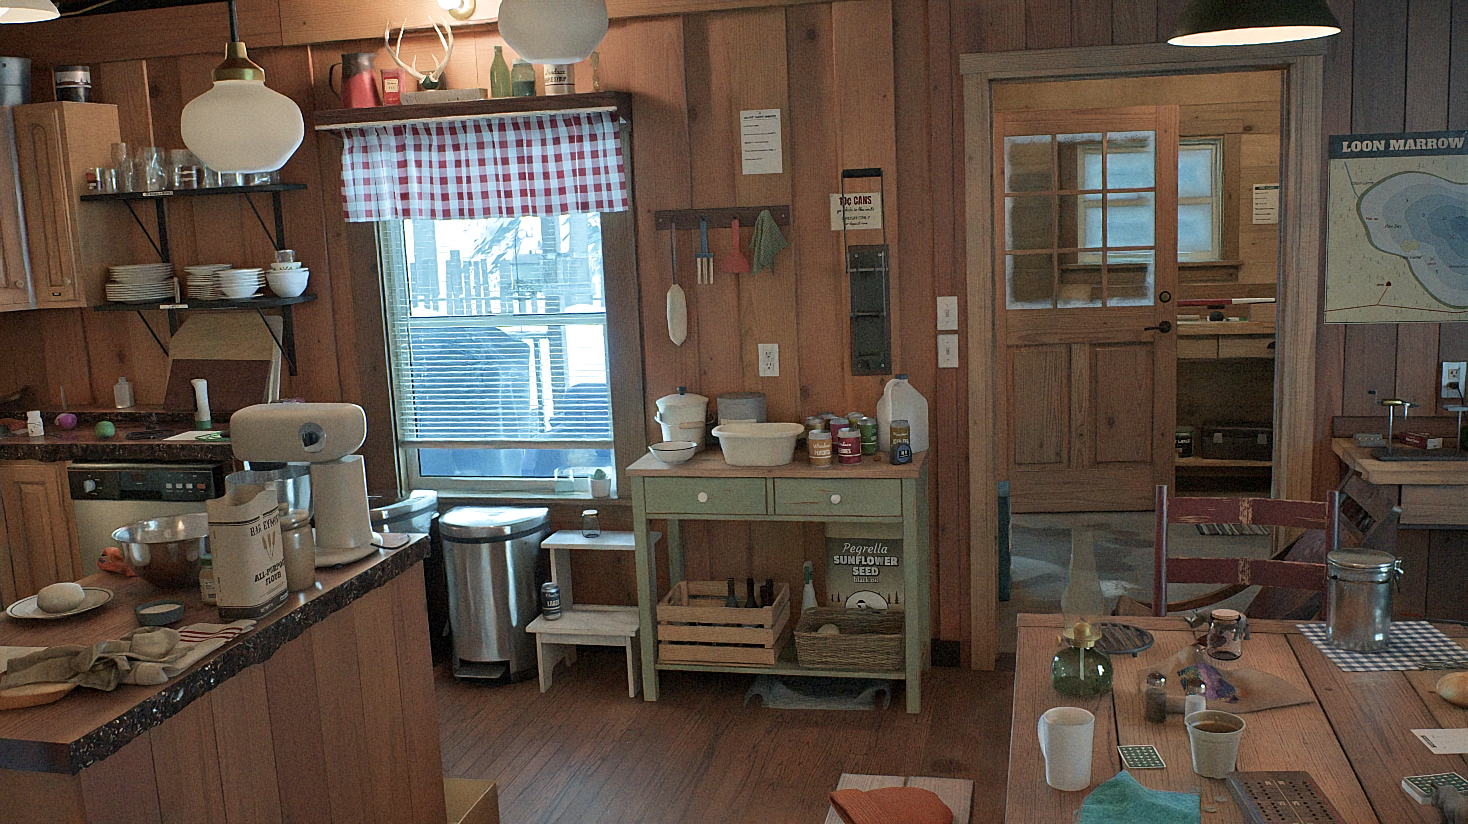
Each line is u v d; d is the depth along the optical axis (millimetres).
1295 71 4104
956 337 4495
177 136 5055
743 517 4331
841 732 4195
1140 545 6137
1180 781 2086
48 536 4750
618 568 4957
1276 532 4465
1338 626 2612
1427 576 4290
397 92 4672
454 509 4879
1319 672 2505
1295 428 4283
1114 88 7191
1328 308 4209
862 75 4415
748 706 4441
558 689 4668
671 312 4626
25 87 4950
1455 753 2126
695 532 4843
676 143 4600
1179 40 2630
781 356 4651
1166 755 2182
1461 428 3967
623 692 4615
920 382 4574
